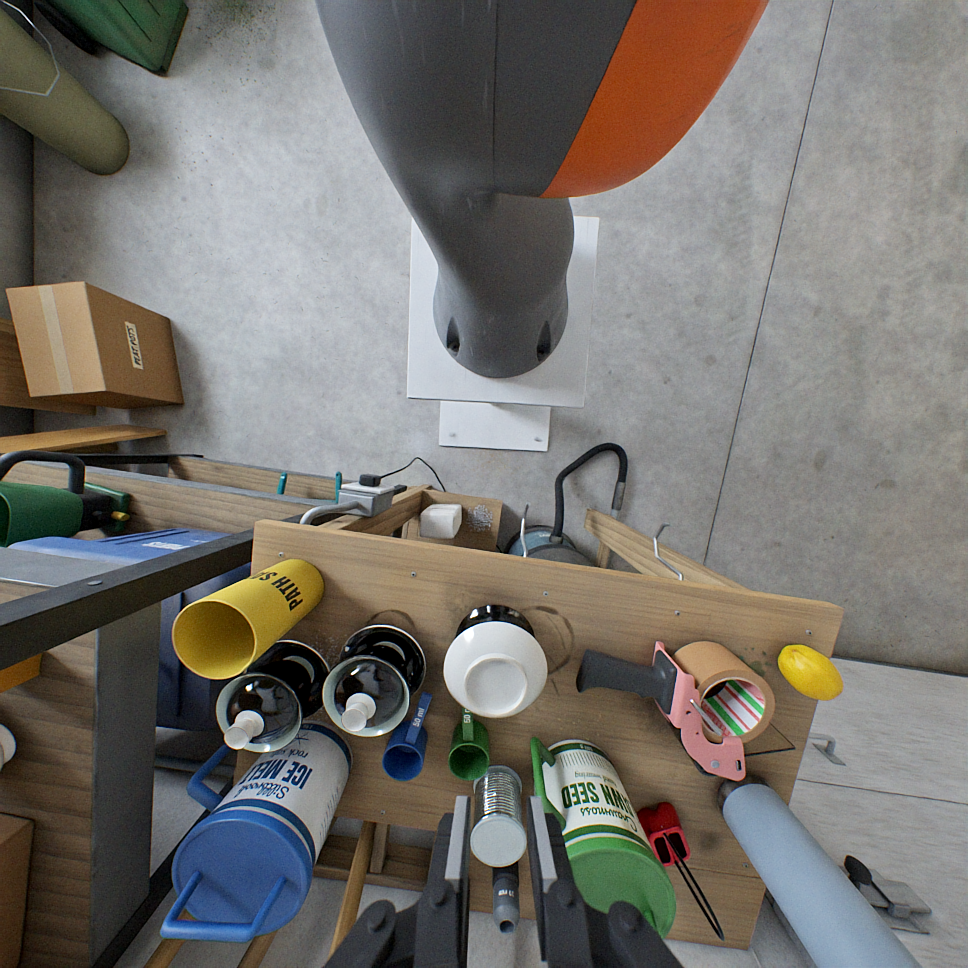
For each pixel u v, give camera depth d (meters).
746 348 1.169
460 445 1.207
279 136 1.115
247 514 0.715
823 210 1.117
